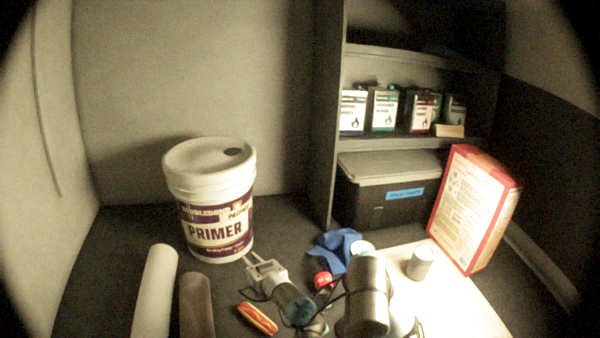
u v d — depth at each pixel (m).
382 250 1.073
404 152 1.218
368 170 1.054
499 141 1.157
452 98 1.165
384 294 0.436
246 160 0.887
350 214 1.125
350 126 1.086
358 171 1.045
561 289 0.703
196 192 0.827
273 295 0.600
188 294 0.738
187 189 0.830
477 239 0.858
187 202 0.858
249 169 0.894
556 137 0.789
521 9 0.806
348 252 1.001
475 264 0.872
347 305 0.430
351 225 1.145
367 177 1.002
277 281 0.626
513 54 0.956
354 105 1.048
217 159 0.899
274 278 0.640
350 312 0.412
